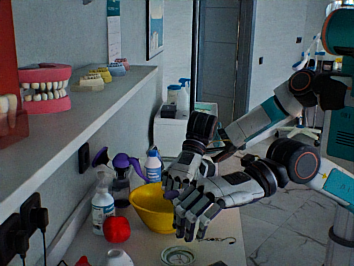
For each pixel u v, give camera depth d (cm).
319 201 345.5
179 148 262.2
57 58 101.0
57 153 45.5
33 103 62.4
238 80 454.0
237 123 132.4
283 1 487.1
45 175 42.1
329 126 120.3
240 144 134.9
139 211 113.9
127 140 194.2
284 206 334.5
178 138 260.2
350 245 124.3
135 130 214.4
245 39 437.3
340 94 114.1
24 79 60.6
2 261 75.8
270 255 264.6
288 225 303.8
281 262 257.3
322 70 525.2
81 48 119.3
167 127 258.6
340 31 106.5
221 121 477.3
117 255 101.1
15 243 77.8
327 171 69.6
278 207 332.5
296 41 545.8
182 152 102.6
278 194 357.2
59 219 107.6
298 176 66.3
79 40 117.2
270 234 290.4
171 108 264.6
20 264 85.7
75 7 112.5
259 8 440.5
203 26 357.6
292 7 512.6
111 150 162.6
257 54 458.7
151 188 128.6
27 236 79.2
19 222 81.8
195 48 207.1
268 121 128.7
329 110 119.3
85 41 122.8
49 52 95.9
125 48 180.2
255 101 479.0
